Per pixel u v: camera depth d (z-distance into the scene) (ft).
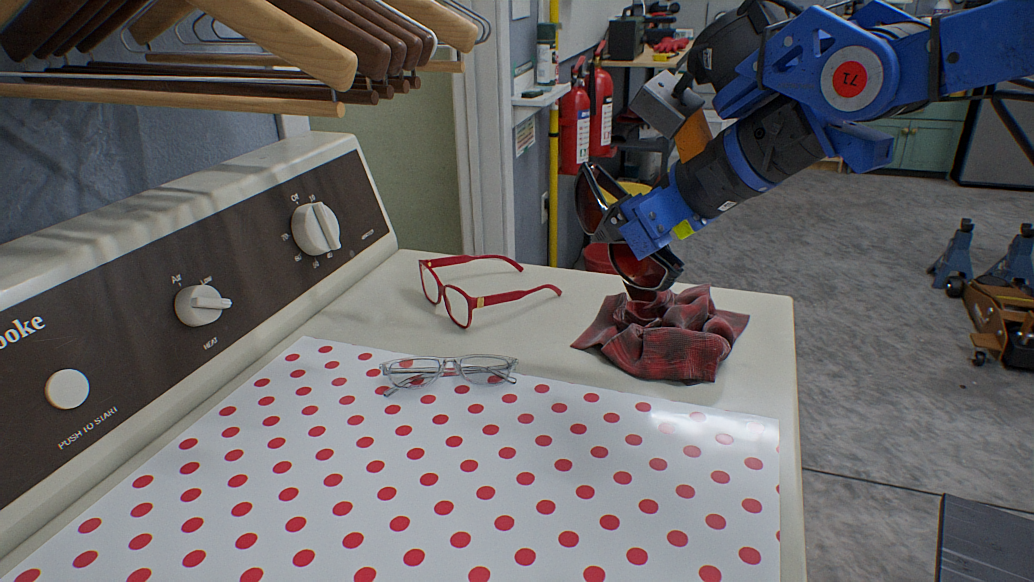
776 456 1.835
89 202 2.549
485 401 2.095
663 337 2.214
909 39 1.193
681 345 2.157
